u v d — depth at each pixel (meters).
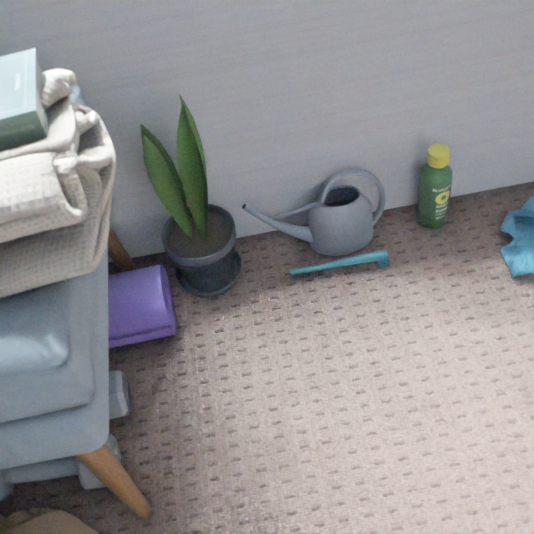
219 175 1.205
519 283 1.194
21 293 0.720
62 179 0.675
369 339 1.157
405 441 1.038
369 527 0.965
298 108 1.121
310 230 1.257
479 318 1.158
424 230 1.293
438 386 1.089
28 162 0.661
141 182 1.190
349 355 1.142
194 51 1.014
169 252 1.169
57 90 0.765
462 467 1.003
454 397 1.074
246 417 1.092
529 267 1.174
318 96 1.109
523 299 1.172
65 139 0.696
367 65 1.078
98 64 1.006
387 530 0.960
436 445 1.029
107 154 0.757
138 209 1.237
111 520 1.013
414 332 1.156
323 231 1.231
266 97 1.095
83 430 0.762
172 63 1.023
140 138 1.119
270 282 1.256
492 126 1.215
